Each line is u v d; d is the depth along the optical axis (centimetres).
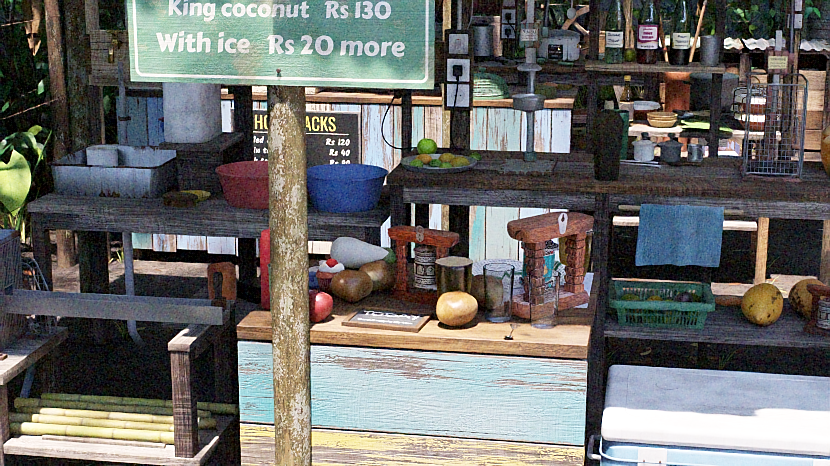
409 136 528.6
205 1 272.7
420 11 265.7
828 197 450.6
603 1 845.8
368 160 661.2
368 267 315.1
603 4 846.3
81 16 545.0
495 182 468.8
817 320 476.4
